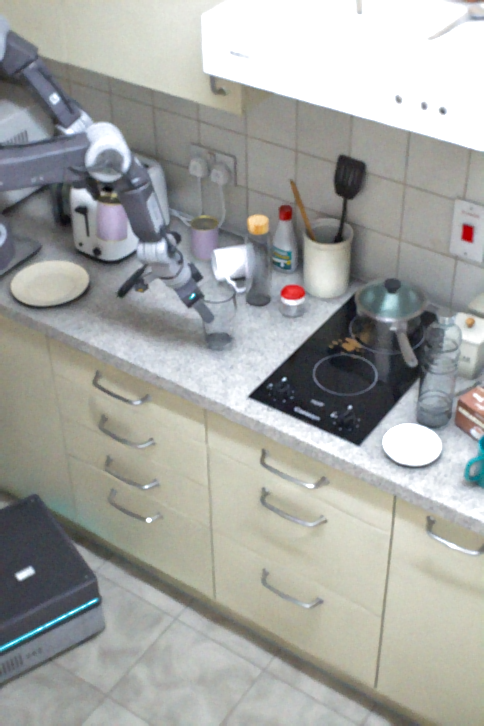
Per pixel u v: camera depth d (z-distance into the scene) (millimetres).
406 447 2267
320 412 2356
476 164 2381
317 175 2664
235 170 2815
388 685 2648
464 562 2239
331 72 1917
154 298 2712
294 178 2713
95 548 3273
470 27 1950
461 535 2200
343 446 2280
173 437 2620
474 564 2224
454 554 2244
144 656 2966
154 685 2894
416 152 2457
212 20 2011
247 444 2460
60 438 2942
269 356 2521
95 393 2720
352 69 1888
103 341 2578
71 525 3317
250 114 2686
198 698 2860
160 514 2841
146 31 2318
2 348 2868
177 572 2958
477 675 2418
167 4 2244
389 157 2508
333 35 1934
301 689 2875
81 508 3084
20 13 2517
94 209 2742
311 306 2672
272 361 2507
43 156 2009
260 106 2653
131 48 2370
